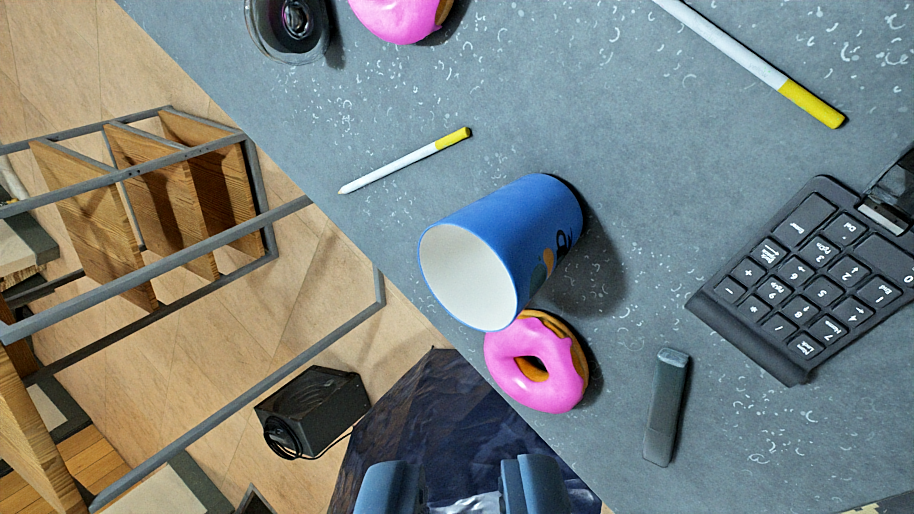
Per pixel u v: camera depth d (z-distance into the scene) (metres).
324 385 2.409
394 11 0.453
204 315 2.973
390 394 1.970
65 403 5.246
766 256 0.392
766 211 0.393
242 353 2.907
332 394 2.251
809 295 0.387
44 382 5.278
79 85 2.655
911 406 0.396
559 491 0.106
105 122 2.123
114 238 1.908
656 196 0.433
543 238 0.422
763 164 0.382
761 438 0.470
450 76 0.495
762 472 0.483
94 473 5.053
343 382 2.334
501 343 0.540
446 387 1.753
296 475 3.164
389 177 0.591
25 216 3.778
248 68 0.647
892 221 0.314
